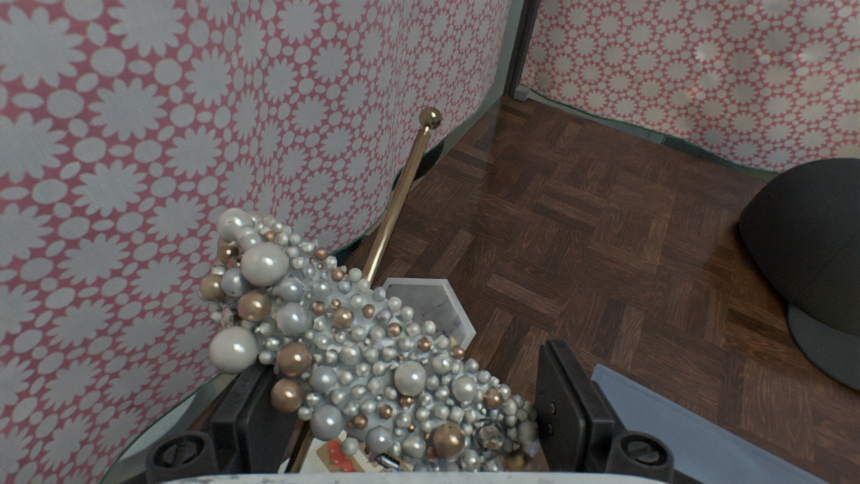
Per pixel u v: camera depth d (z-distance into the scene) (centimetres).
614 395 41.6
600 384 42.2
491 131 69.3
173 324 32.0
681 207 61.4
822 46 56.4
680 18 62.5
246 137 29.8
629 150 69.6
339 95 37.6
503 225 55.5
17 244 21.5
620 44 67.0
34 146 20.0
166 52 22.2
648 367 44.1
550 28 70.9
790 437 40.7
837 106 60.8
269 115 32.9
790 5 55.8
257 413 10.9
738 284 52.8
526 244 53.7
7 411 24.2
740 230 57.4
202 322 34.1
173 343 33.0
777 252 50.8
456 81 61.2
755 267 55.0
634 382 42.7
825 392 44.2
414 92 54.0
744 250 56.8
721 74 64.3
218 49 24.9
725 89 65.1
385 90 43.0
